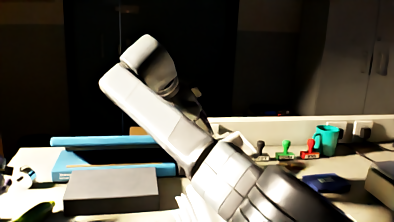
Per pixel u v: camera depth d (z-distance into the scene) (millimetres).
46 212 735
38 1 2510
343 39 2602
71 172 902
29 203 808
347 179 1010
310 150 1140
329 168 1081
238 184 370
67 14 2586
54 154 1094
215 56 3003
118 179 856
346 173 1050
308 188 294
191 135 455
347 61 2662
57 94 2746
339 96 2736
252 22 2881
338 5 2517
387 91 2813
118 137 913
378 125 1312
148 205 799
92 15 2719
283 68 3052
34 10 2536
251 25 2887
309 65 2813
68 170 901
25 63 2631
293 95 3101
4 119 2718
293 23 2952
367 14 2582
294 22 2951
